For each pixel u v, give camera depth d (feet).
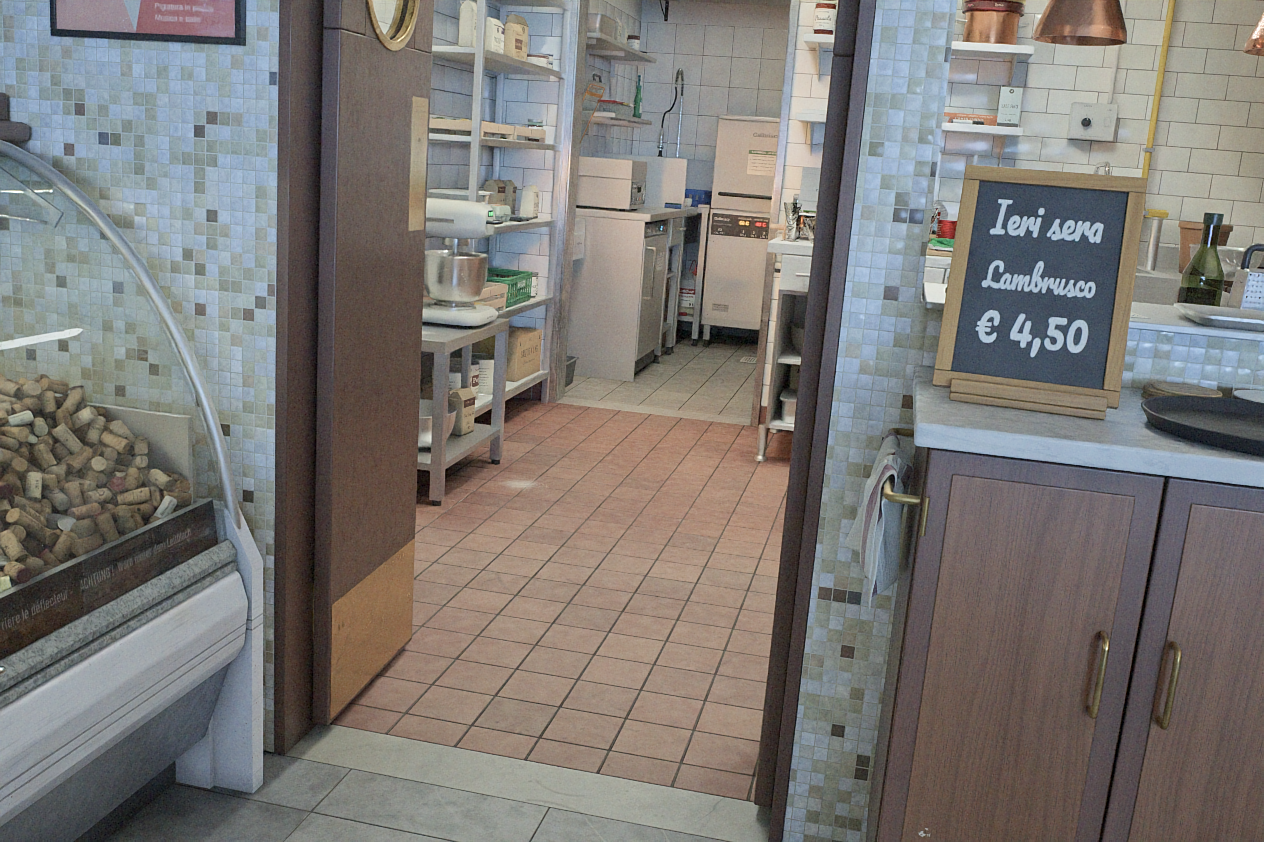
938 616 4.902
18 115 7.100
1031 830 4.996
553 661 9.293
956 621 4.889
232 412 7.175
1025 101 16.423
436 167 16.124
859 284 6.187
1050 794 4.946
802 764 6.797
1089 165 16.404
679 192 23.667
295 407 7.184
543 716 8.377
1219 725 4.731
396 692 8.571
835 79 6.327
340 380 7.448
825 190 6.454
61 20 6.852
